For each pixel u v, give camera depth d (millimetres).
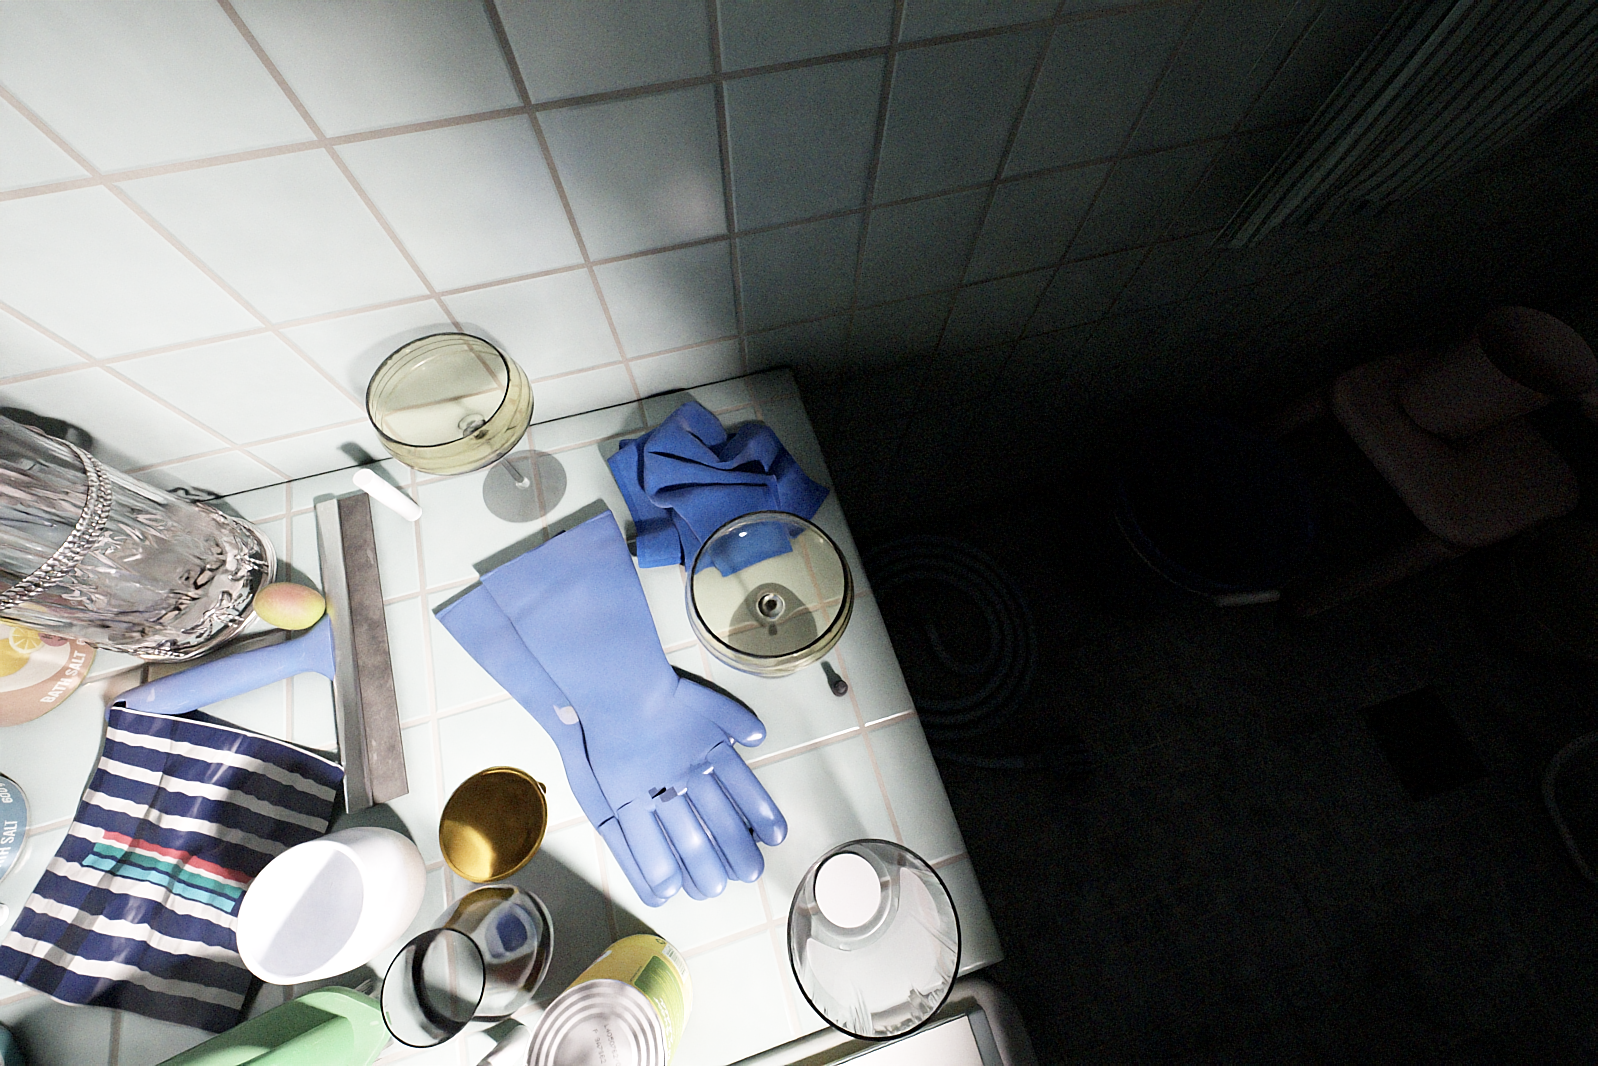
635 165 378
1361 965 936
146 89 279
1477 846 1002
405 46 292
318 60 287
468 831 443
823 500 547
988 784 1019
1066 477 1202
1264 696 1084
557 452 561
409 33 288
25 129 279
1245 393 1065
